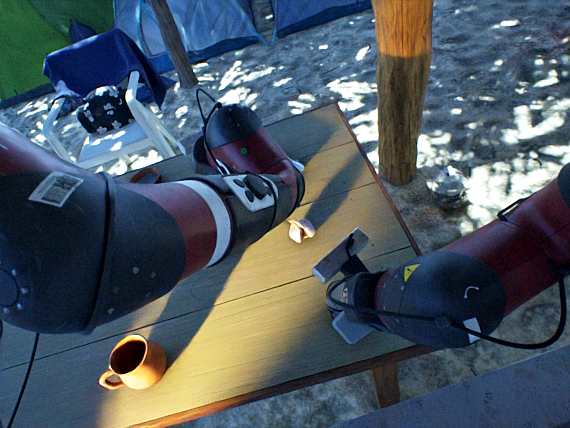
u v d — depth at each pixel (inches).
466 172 71.67
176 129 110.95
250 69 122.73
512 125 76.35
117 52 84.32
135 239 9.42
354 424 25.37
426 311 13.52
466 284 13.17
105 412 28.25
